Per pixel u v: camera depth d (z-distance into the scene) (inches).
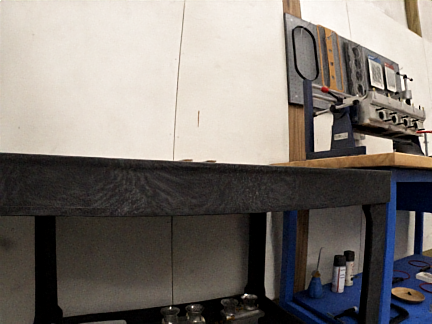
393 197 27.92
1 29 31.21
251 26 49.73
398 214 68.03
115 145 37.62
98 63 36.95
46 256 30.30
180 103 42.42
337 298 42.56
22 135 31.88
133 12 39.59
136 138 39.05
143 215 13.23
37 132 32.79
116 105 37.96
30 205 10.87
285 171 17.14
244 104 47.63
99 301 34.65
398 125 37.22
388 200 22.51
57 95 34.19
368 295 21.50
